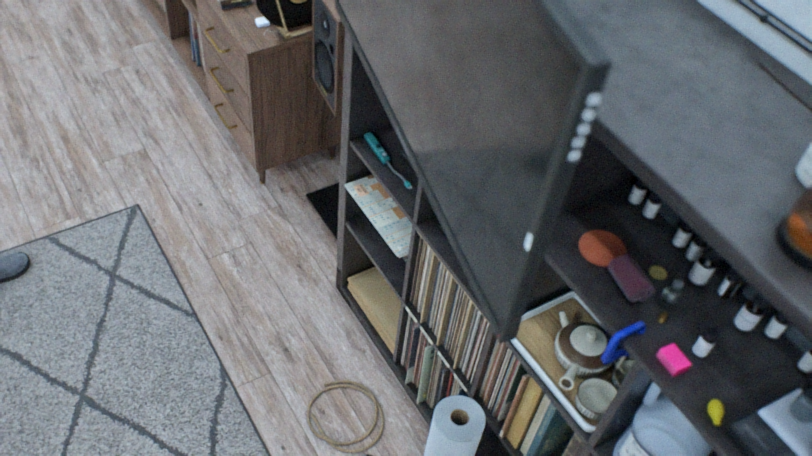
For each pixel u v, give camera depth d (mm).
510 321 1295
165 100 3619
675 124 1350
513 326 1308
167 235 3138
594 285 1621
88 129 3495
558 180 1045
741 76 1430
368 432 2631
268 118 2944
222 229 3162
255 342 2846
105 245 3095
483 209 1296
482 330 2104
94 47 3841
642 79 1420
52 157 3387
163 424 2639
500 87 1143
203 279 3011
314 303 2953
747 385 1487
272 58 2752
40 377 2738
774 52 1499
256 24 2781
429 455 2239
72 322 2876
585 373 1861
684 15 1539
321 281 3015
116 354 2799
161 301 2939
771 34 1491
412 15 1426
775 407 1421
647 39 1491
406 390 2717
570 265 1652
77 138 3460
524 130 1099
